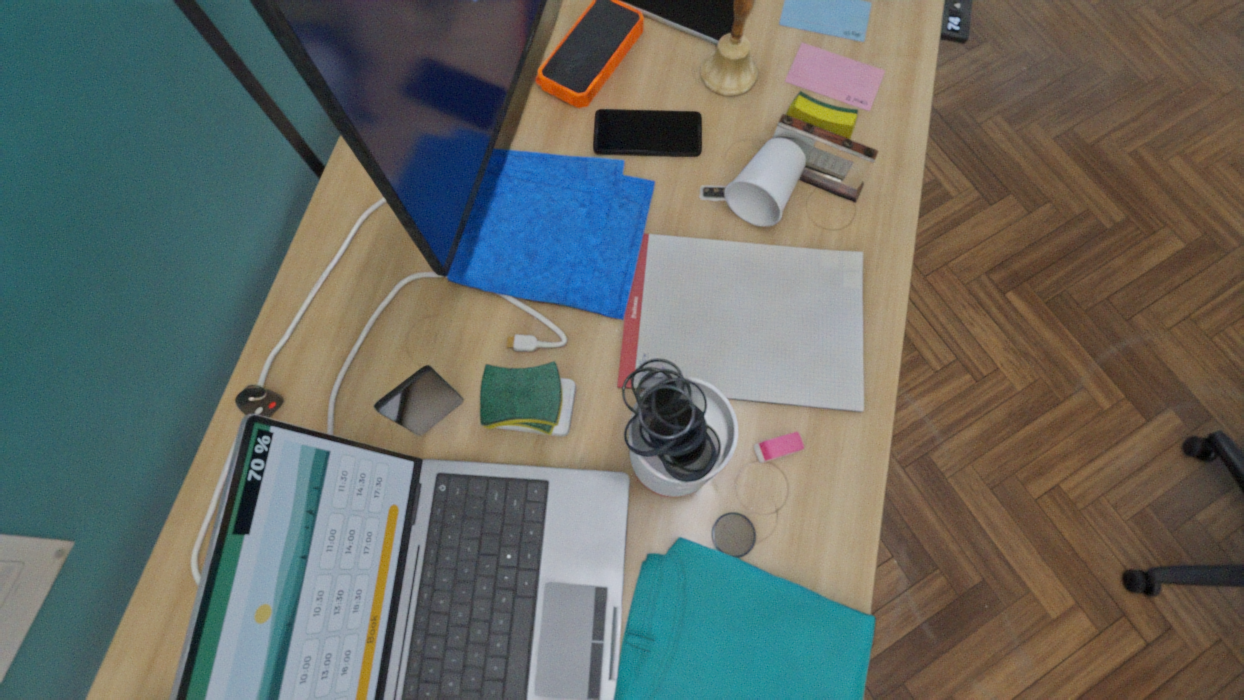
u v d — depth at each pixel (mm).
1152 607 1394
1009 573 1417
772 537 735
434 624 694
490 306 825
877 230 855
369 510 661
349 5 403
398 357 805
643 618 705
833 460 762
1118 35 1870
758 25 962
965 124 1779
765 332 805
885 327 813
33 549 612
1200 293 1619
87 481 656
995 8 1904
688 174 884
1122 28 1878
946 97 1807
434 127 560
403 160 518
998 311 1607
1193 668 1357
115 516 702
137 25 596
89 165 581
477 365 801
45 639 650
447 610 698
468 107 622
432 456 766
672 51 949
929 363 1567
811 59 942
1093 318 1600
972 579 1414
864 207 866
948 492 1472
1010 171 1732
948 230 1679
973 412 1529
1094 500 1465
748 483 754
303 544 579
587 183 868
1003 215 1691
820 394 780
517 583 706
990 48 1859
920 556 1429
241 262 804
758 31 959
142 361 689
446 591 705
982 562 1424
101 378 644
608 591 703
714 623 699
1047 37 1869
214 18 679
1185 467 1486
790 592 697
